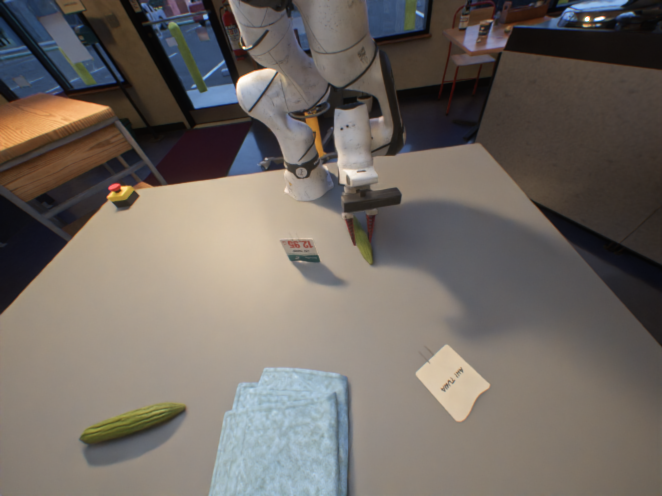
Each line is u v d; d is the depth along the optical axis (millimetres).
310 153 777
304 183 836
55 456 465
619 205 1240
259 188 975
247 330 581
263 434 417
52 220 1367
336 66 441
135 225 924
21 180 958
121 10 2617
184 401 498
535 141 1437
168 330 610
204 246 795
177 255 784
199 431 460
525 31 1257
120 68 3009
